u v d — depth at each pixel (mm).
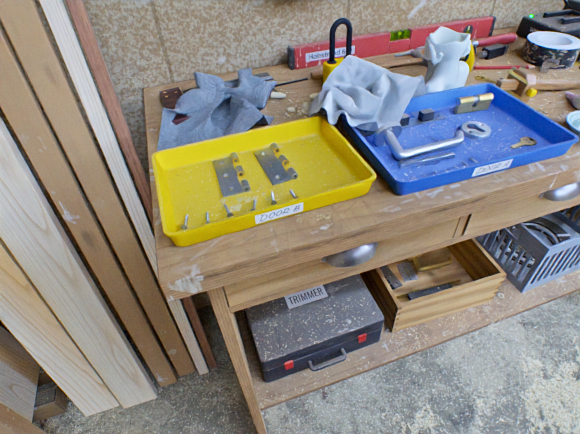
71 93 693
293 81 859
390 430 1139
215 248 500
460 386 1227
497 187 570
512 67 851
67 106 702
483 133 659
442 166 608
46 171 751
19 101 668
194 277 471
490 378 1241
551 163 610
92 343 1012
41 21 621
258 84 753
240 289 608
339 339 1012
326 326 1018
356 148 659
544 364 1267
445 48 722
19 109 675
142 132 943
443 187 574
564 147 602
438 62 748
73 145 745
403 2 945
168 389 1253
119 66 827
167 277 467
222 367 1303
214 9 816
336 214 539
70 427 1173
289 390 1024
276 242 504
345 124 680
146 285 1008
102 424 1177
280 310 1060
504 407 1173
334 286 1113
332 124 722
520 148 638
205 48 863
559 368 1254
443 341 1116
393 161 623
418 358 1302
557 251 1103
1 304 868
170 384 1265
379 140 637
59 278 871
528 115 679
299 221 531
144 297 1030
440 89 769
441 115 722
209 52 872
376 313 1042
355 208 547
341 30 941
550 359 1279
